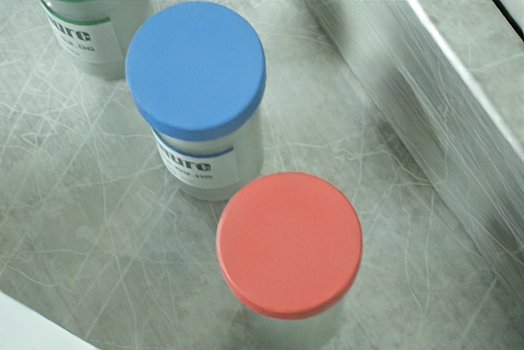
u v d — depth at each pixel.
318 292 0.360
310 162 0.457
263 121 0.462
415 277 0.443
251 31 0.385
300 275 0.362
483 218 0.415
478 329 0.437
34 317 0.335
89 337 0.441
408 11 0.370
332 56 0.469
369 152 0.457
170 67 0.382
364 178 0.455
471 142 0.383
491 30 0.361
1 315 0.336
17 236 0.453
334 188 0.369
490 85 0.357
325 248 0.364
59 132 0.464
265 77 0.386
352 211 0.367
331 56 0.469
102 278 0.447
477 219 0.422
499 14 0.363
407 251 0.446
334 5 0.438
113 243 0.451
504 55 0.359
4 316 0.336
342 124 0.461
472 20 0.363
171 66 0.382
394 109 0.441
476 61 0.359
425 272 0.444
